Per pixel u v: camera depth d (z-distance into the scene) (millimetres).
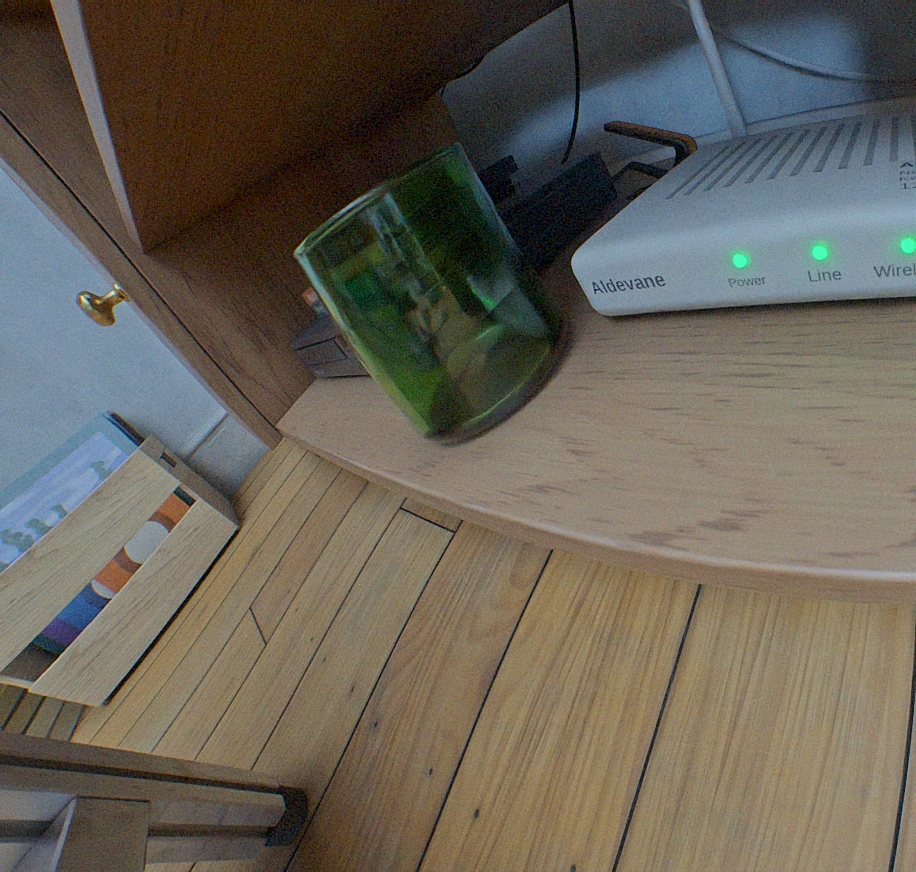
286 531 352
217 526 340
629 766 155
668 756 158
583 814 134
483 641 221
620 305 157
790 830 122
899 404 104
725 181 163
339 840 99
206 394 464
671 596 233
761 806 134
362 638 224
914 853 103
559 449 122
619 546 92
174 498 303
